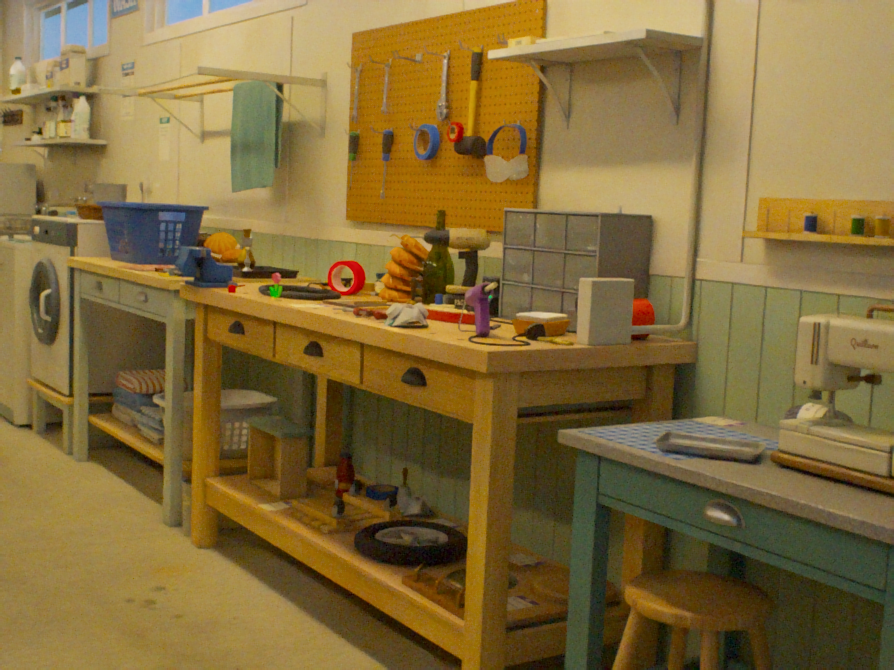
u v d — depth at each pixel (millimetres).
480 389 2611
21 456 5295
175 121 5711
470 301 2822
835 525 1915
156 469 5161
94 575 3713
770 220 2637
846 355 2124
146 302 4441
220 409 4020
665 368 2848
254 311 3494
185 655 3104
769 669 2400
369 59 4092
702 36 2786
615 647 3116
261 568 3856
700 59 2793
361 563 3148
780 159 2630
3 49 8523
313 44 4491
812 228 2504
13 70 7695
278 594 3611
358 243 4229
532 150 3338
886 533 1835
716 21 2779
